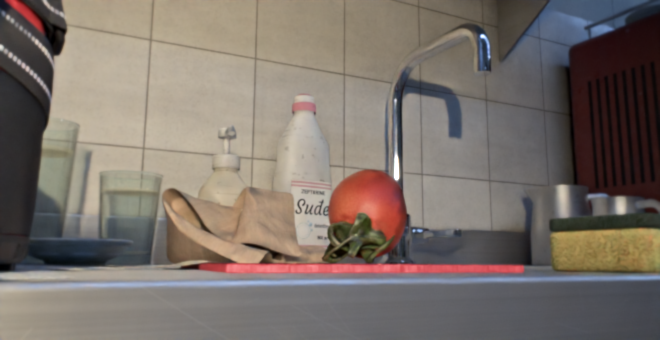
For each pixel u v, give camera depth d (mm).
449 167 1004
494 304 217
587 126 1096
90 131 734
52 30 240
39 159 234
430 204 972
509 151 1078
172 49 802
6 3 217
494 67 1094
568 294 237
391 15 995
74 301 151
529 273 281
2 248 210
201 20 828
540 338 226
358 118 930
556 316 232
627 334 250
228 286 171
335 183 891
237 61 845
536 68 1149
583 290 241
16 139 216
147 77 779
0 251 209
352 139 918
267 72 865
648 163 982
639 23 1021
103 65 754
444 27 1049
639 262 308
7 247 212
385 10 990
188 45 813
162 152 773
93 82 745
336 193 399
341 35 939
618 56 1051
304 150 776
